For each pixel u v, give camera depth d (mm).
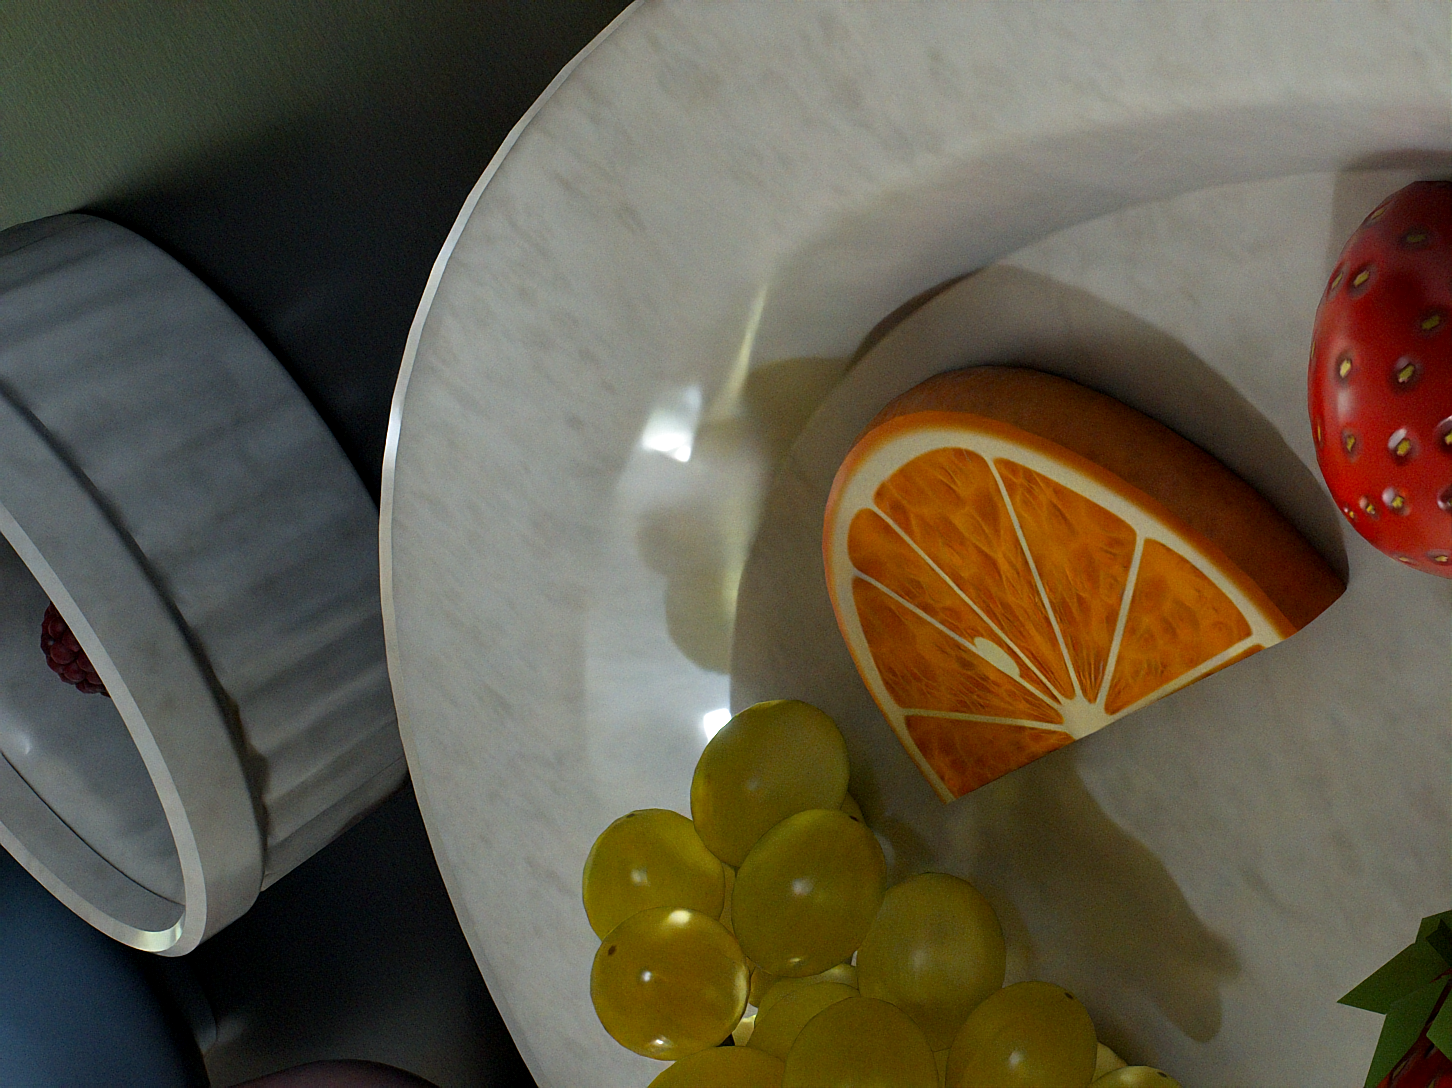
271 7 330
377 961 482
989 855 298
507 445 291
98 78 375
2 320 373
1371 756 241
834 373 268
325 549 377
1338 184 206
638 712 321
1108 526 237
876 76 214
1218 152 205
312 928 498
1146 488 231
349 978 498
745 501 292
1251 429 229
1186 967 281
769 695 315
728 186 237
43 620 446
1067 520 241
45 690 442
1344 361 197
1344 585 230
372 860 459
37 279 380
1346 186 206
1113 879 282
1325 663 239
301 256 360
